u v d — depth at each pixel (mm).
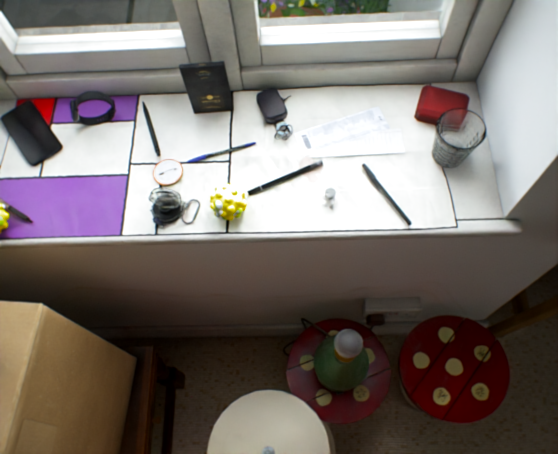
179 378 1607
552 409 1597
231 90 1047
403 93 1022
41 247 947
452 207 918
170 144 1000
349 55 979
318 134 991
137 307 1439
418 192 932
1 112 1052
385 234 907
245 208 916
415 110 1005
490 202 920
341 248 1038
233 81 1022
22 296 1332
